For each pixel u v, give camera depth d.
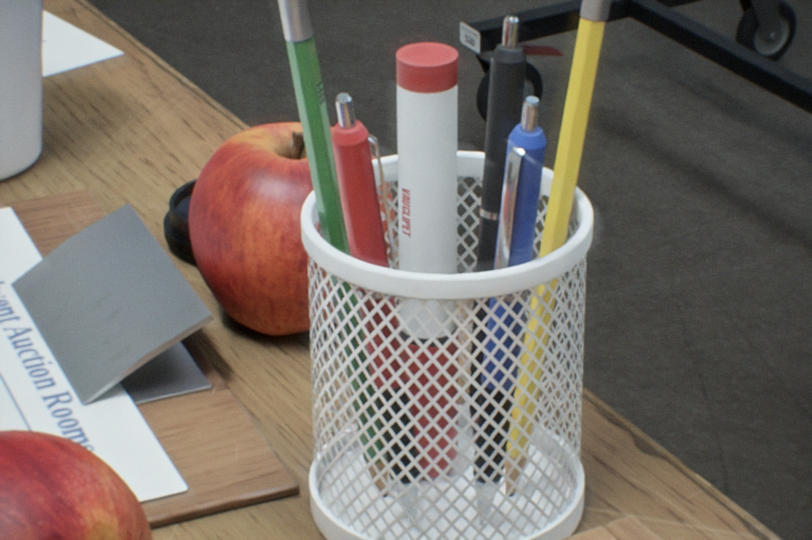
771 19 3.286
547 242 0.648
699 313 2.665
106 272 0.774
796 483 2.342
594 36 0.623
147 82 0.974
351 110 0.594
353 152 0.597
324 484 0.689
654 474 0.698
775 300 2.692
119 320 0.748
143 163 0.901
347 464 0.646
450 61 0.628
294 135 0.761
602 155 3.058
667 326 2.637
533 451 0.704
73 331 0.758
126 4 3.567
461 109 3.198
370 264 0.610
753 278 2.742
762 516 2.289
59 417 0.721
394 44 3.415
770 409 2.472
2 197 0.874
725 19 3.496
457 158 0.673
